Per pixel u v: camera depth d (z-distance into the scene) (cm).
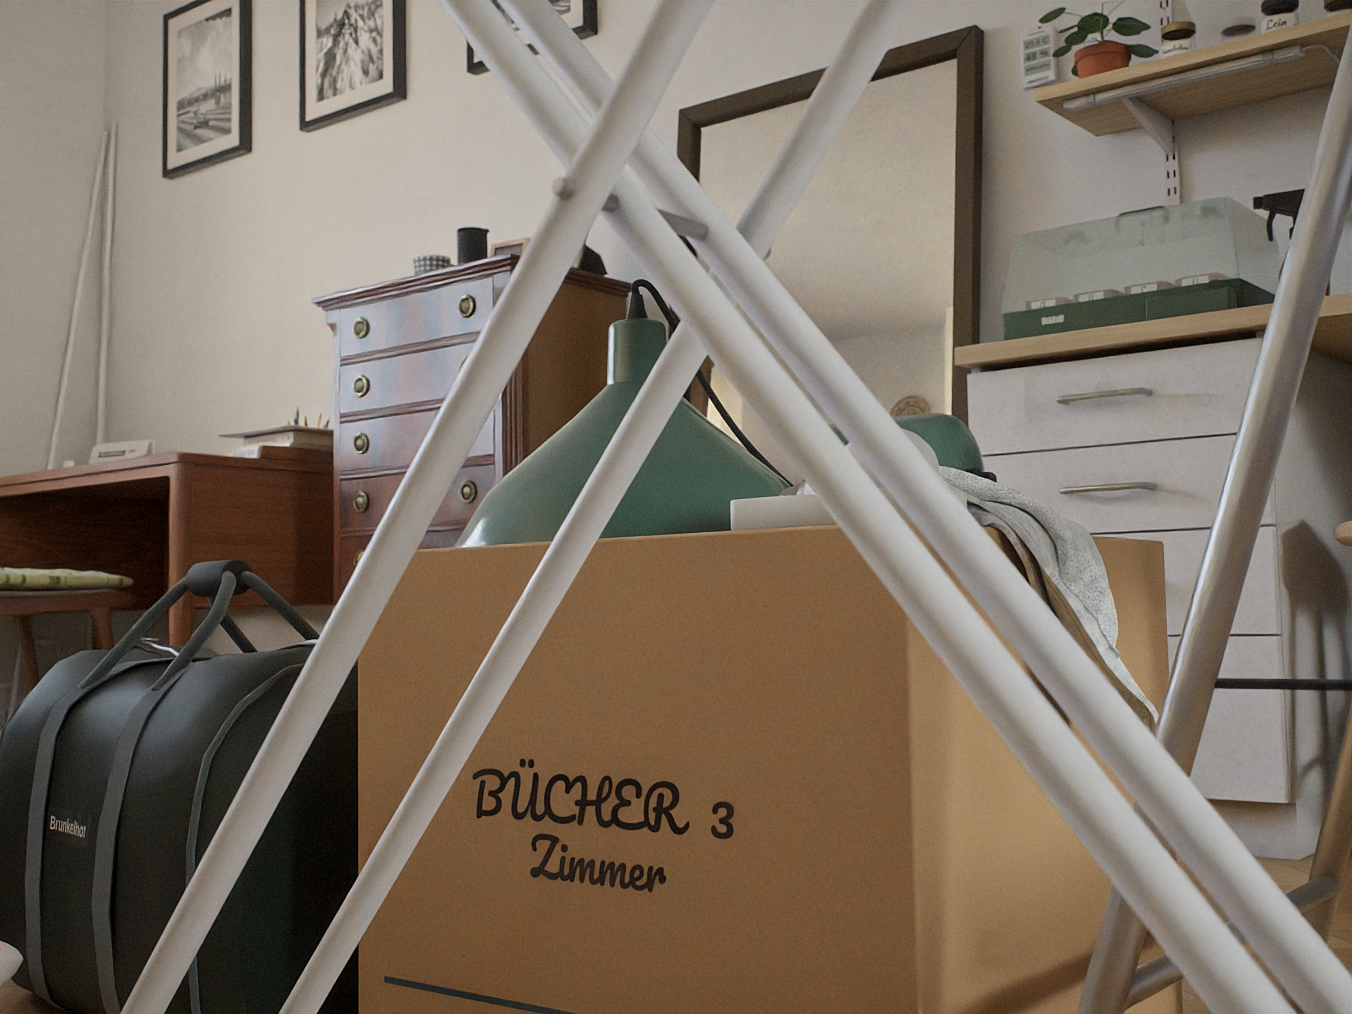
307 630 136.4
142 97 494.2
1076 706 53.5
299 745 67.3
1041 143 292.5
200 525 351.2
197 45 471.2
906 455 58.5
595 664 96.2
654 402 69.4
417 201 406.4
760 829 87.8
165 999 72.9
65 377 487.4
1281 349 72.2
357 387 348.8
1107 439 221.2
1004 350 229.4
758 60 336.5
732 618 89.8
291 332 438.4
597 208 58.4
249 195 454.5
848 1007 83.7
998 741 90.2
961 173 295.8
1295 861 205.4
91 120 505.1
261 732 115.5
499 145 387.4
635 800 93.7
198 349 467.5
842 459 53.4
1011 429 230.9
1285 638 206.8
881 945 82.6
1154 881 45.5
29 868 134.1
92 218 498.7
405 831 78.3
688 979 90.5
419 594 106.5
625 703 94.5
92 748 129.5
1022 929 91.3
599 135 57.1
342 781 118.4
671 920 91.5
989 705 49.1
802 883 85.9
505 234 384.5
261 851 113.3
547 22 71.2
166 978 72.1
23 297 482.7
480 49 65.2
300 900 115.2
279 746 67.2
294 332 437.6
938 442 118.3
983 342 298.3
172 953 71.5
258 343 448.2
